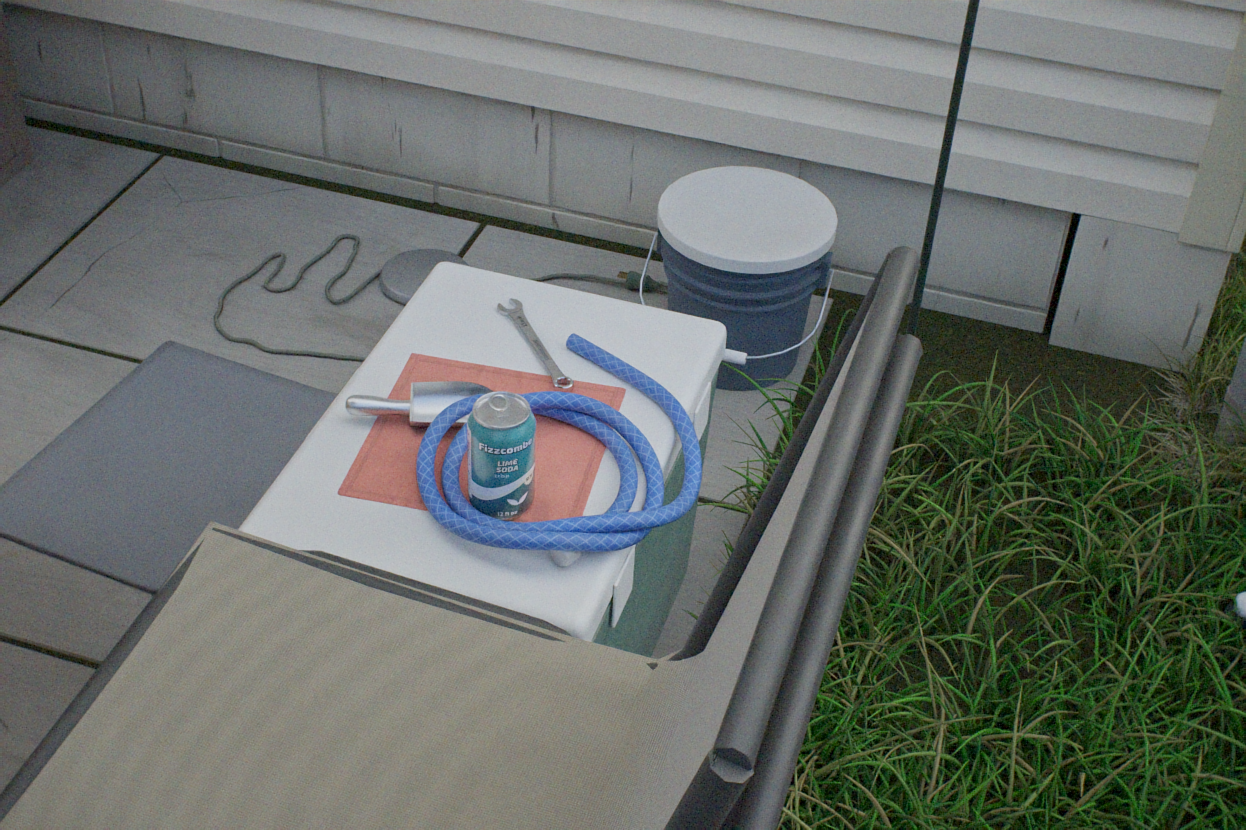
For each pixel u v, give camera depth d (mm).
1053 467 2253
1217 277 2405
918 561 2142
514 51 2558
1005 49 2301
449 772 1264
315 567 1407
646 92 2520
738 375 2411
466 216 2776
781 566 819
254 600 1373
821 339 2545
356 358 2446
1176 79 2251
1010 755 1848
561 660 1355
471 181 2752
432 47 2594
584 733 1299
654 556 1822
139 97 2868
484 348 1853
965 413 2416
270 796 1231
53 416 2322
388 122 2734
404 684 1324
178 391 2369
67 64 2875
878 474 978
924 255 2066
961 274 2565
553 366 1819
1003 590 2133
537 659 1355
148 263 2627
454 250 2691
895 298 1002
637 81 2519
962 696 1908
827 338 2547
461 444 1684
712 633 1296
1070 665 2036
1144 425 2251
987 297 2580
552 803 1247
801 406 2413
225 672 1314
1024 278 2534
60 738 1246
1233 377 2331
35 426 2304
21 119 2789
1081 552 2086
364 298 2576
